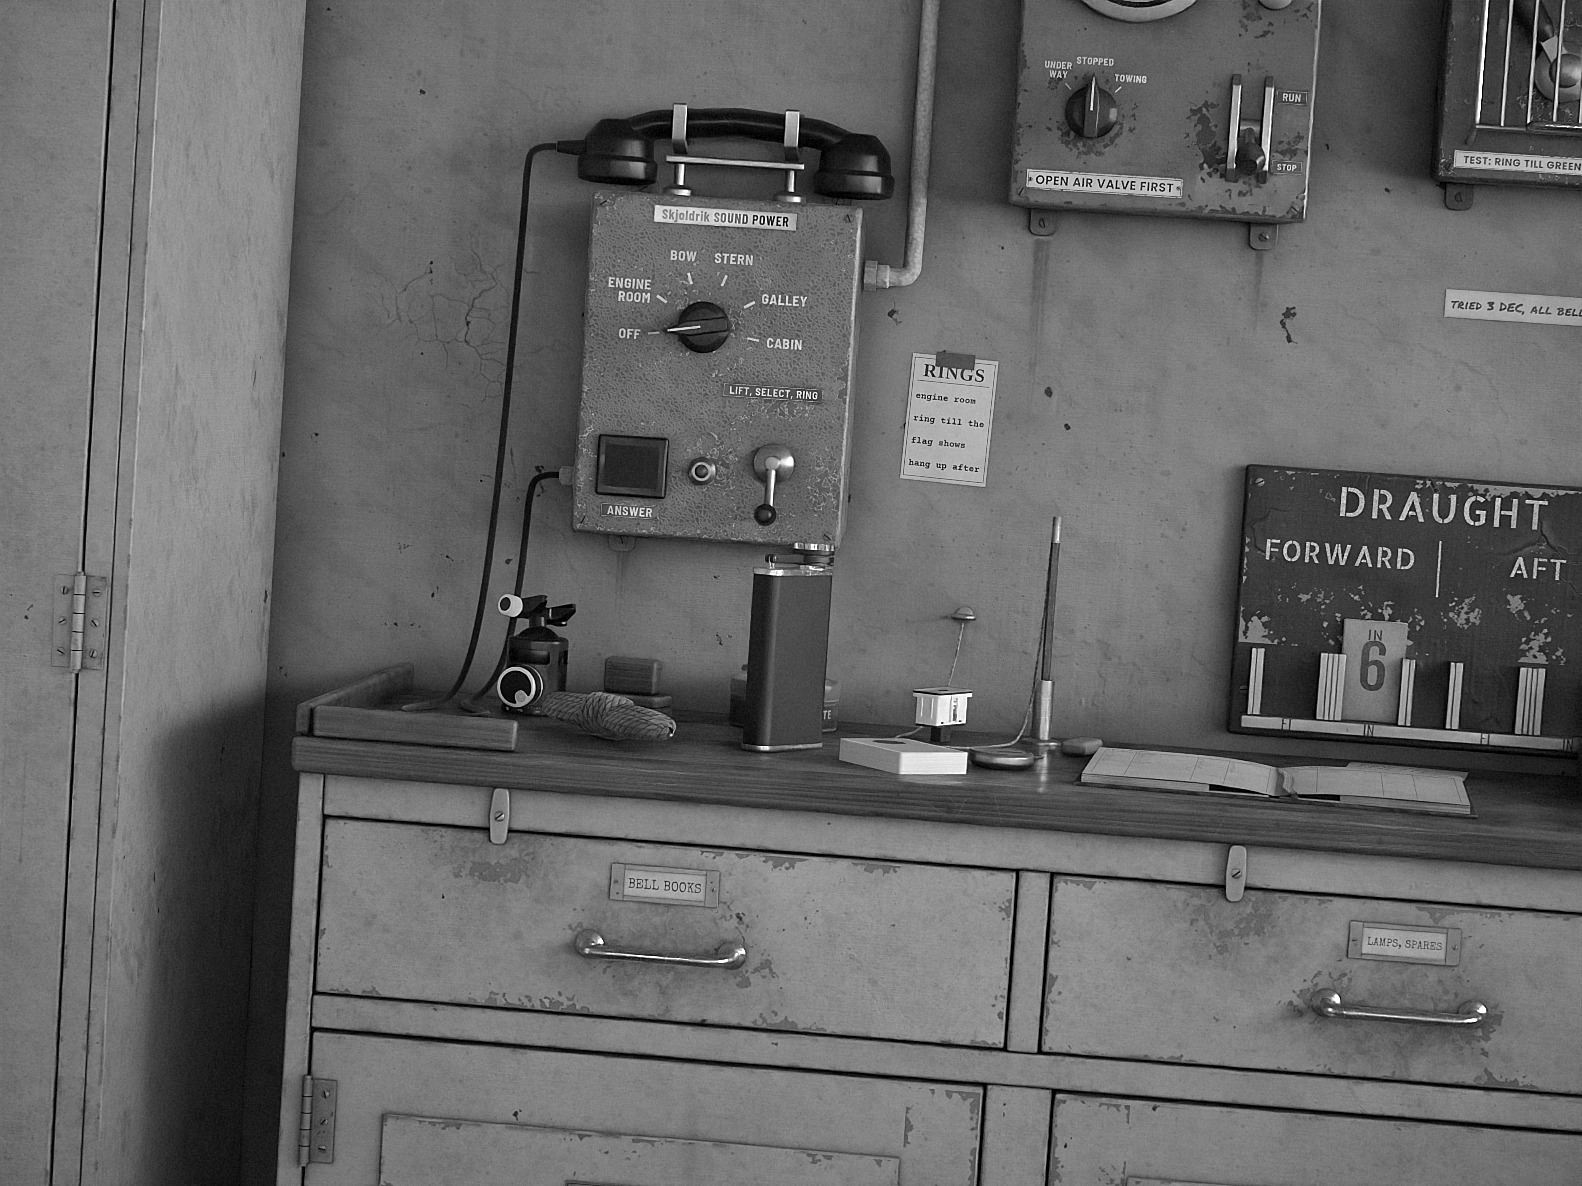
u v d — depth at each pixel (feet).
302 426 10.223
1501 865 8.639
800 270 9.681
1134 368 10.011
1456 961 8.656
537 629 9.730
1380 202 9.926
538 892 8.845
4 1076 8.729
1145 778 8.870
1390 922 8.670
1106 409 10.025
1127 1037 8.741
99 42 8.556
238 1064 10.172
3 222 8.602
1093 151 9.626
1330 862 8.674
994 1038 8.769
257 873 10.312
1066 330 10.021
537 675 9.644
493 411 10.173
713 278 9.703
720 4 10.049
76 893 8.686
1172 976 8.723
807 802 8.714
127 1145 8.986
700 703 10.173
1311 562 9.950
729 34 10.052
